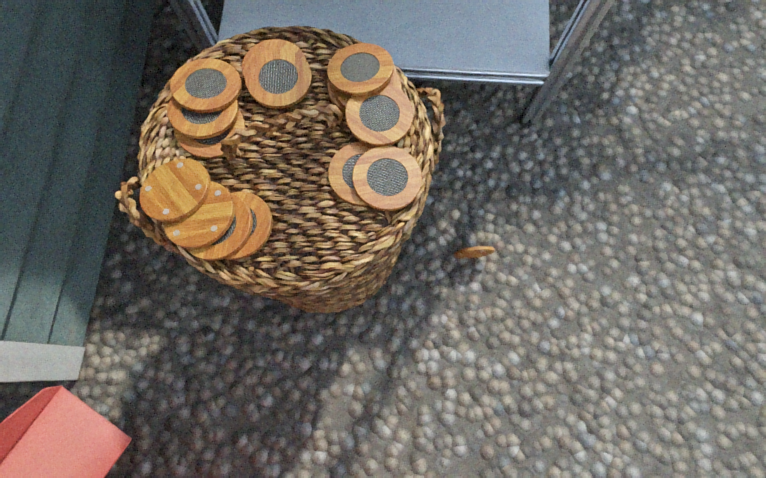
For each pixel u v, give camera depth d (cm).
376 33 108.4
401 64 106.1
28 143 93.2
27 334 94.7
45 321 98.8
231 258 60.9
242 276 61.4
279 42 71.2
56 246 101.1
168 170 64.6
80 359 108.7
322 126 68.3
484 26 109.1
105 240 117.2
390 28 108.8
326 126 69.0
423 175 66.0
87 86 110.0
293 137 68.0
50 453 94.5
